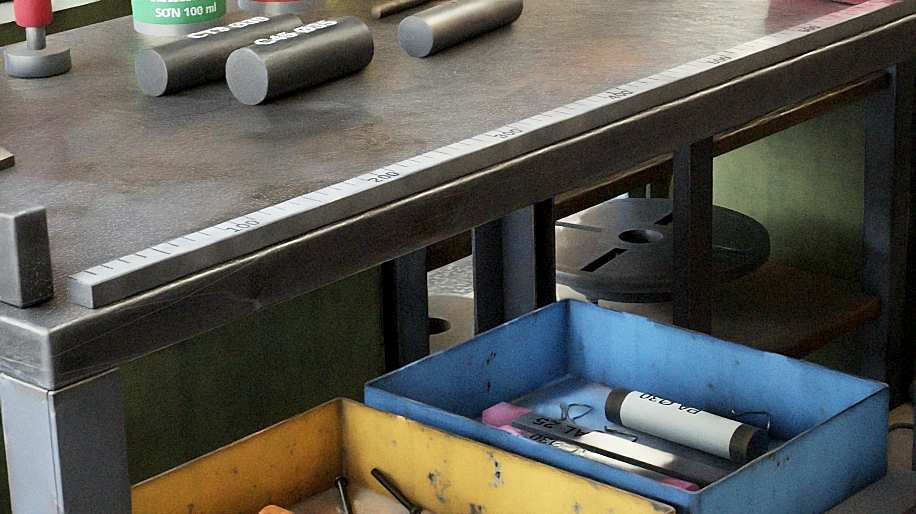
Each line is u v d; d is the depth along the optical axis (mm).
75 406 1013
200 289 1058
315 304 1877
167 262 1044
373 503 1690
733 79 1371
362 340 1931
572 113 1261
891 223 2616
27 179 1212
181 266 1051
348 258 1133
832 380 1732
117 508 1045
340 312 1902
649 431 1786
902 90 2574
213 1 1529
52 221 1141
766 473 1587
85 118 1328
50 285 1027
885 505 1671
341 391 1923
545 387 1897
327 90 1374
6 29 1578
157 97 1369
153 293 1037
